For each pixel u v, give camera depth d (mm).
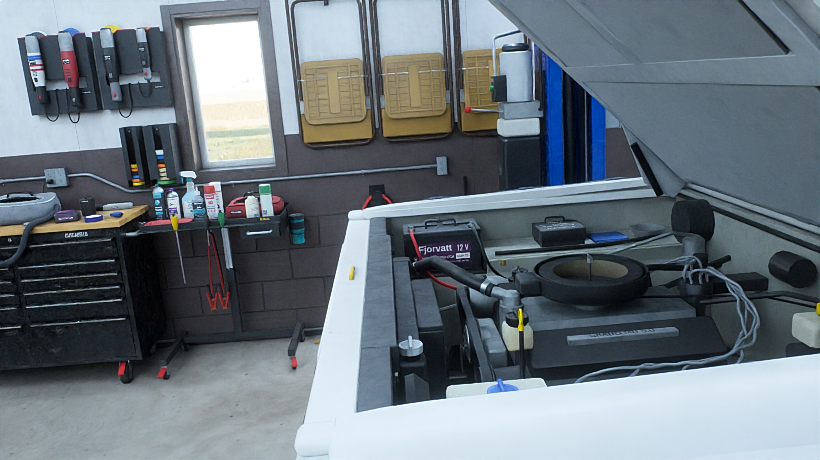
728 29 1240
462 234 2590
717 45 1336
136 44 3830
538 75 3333
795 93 1246
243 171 4102
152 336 3958
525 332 1677
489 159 4158
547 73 3202
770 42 1157
